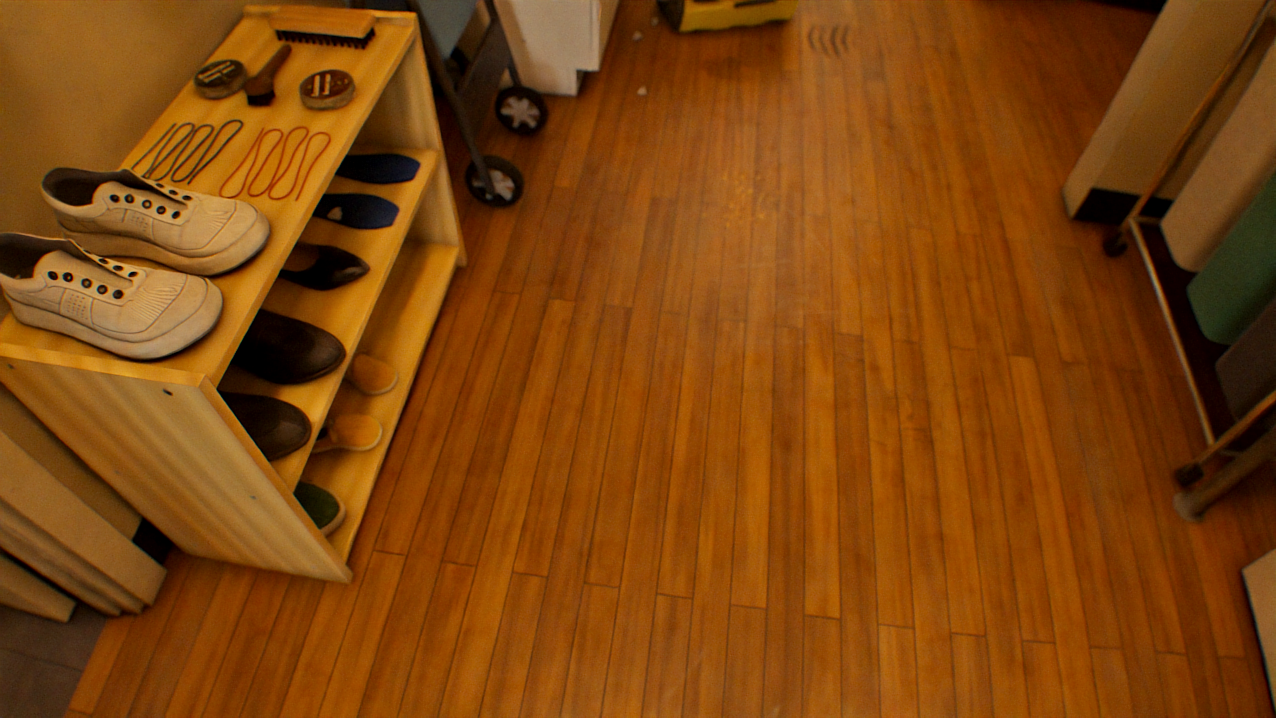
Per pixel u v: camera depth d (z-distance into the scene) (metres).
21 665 1.052
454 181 1.716
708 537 1.212
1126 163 1.539
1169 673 1.077
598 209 1.668
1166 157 1.402
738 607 1.145
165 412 0.770
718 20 2.075
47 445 0.895
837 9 2.215
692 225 1.643
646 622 1.129
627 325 1.472
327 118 0.985
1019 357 1.441
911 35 2.140
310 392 1.009
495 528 1.215
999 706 1.056
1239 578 1.167
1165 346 1.465
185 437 0.812
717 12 2.047
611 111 1.884
